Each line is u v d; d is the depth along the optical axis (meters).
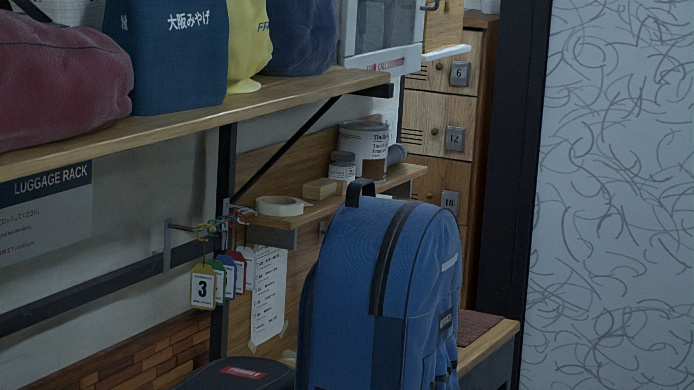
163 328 2.734
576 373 4.711
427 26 3.195
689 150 4.463
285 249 3.119
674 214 4.511
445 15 3.295
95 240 2.515
